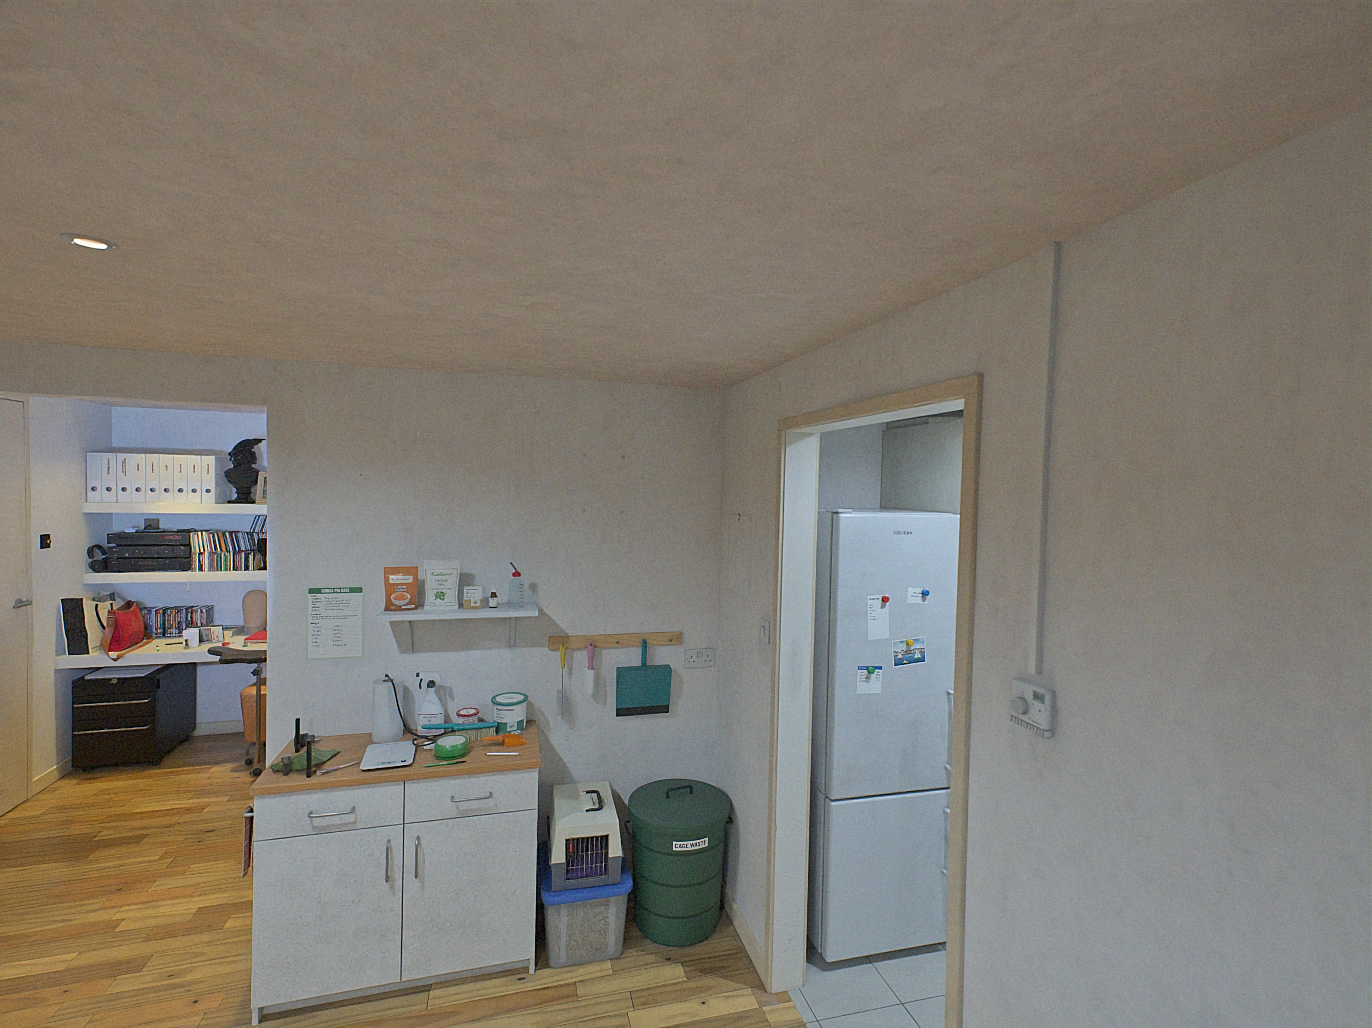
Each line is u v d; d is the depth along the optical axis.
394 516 2.690
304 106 0.819
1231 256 0.920
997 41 0.674
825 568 2.562
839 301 1.591
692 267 1.367
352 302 1.705
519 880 2.451
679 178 0.976
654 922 2.665
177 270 1.486
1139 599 1.041
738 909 2.759
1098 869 1.111
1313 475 0.825
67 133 0.908
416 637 2.731
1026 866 1.260
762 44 0.682
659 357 2.325
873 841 2.561
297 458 2.590
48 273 1.543
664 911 2.644
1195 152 0.886
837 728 2.500
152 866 3.162
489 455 2.776
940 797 2.633
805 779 2.429
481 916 2.421
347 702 2.674
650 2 0.628
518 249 1.287
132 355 2.438
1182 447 0.979
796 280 1.438
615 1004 2.364
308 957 2.276
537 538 2.843
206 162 0.973
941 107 0.787
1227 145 0.869
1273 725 0.865
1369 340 0.777
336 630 2.651
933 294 1.522
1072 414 1.166
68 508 4.104
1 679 3.583
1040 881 1.228
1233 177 0.921
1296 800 0.841
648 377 2.758
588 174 0.971
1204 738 0.947
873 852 2.563
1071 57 0.697
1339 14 0.639
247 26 0.680
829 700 2.521
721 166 0.938
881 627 2.531
